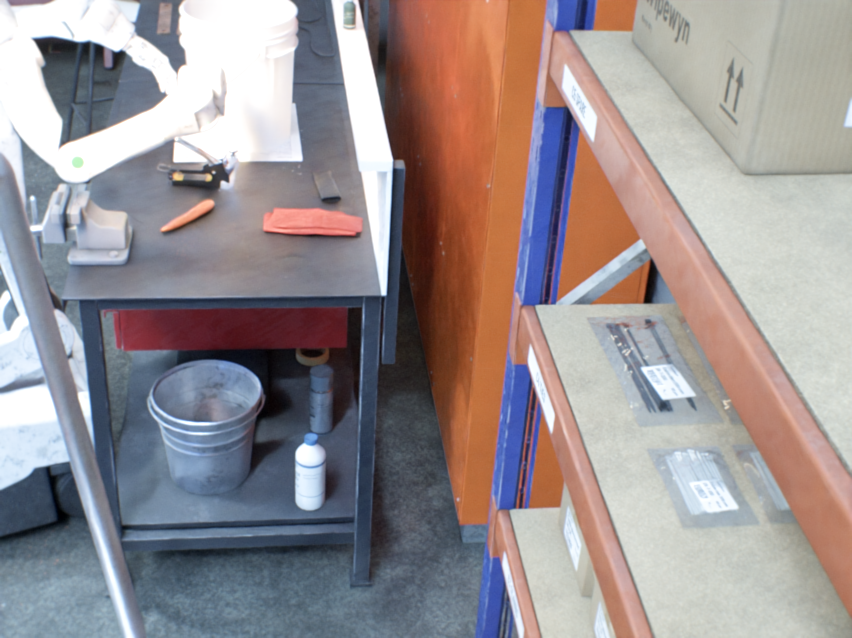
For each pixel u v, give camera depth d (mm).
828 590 1251
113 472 2864
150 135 2673
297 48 3957
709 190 1121
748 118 1138
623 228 2822
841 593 753
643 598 1225
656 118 1263
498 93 2612
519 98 2615
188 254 2766
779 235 1052
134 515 3036
